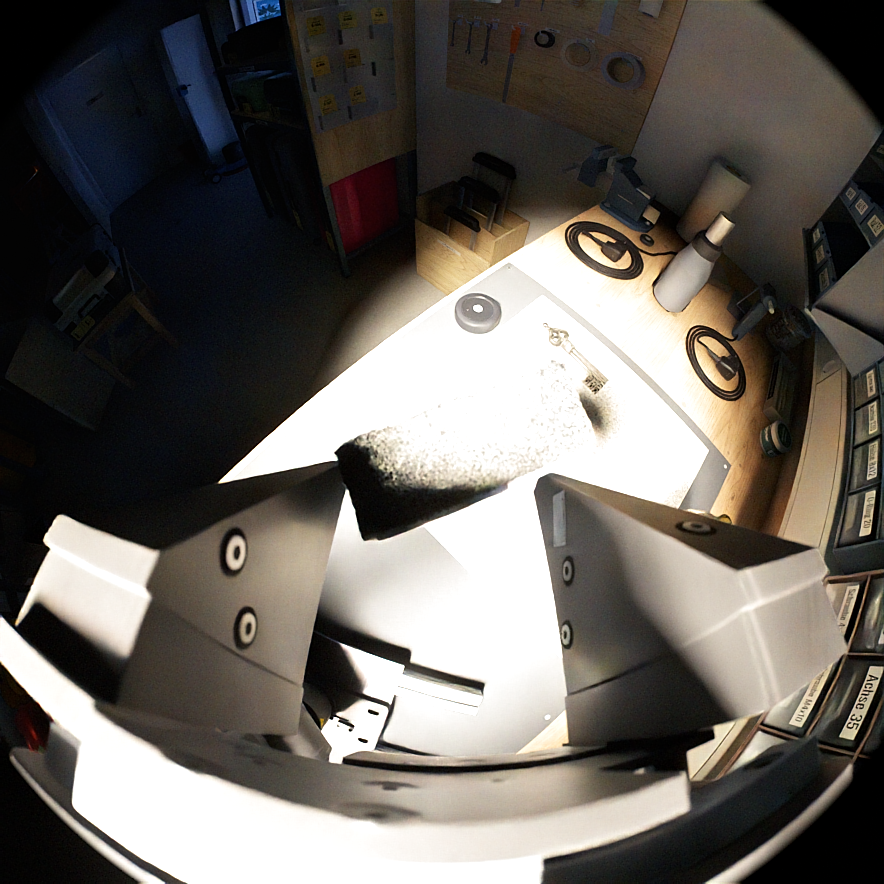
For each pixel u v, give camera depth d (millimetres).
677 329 577
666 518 57
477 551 429
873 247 147
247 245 1875
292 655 65
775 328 561
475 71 773
